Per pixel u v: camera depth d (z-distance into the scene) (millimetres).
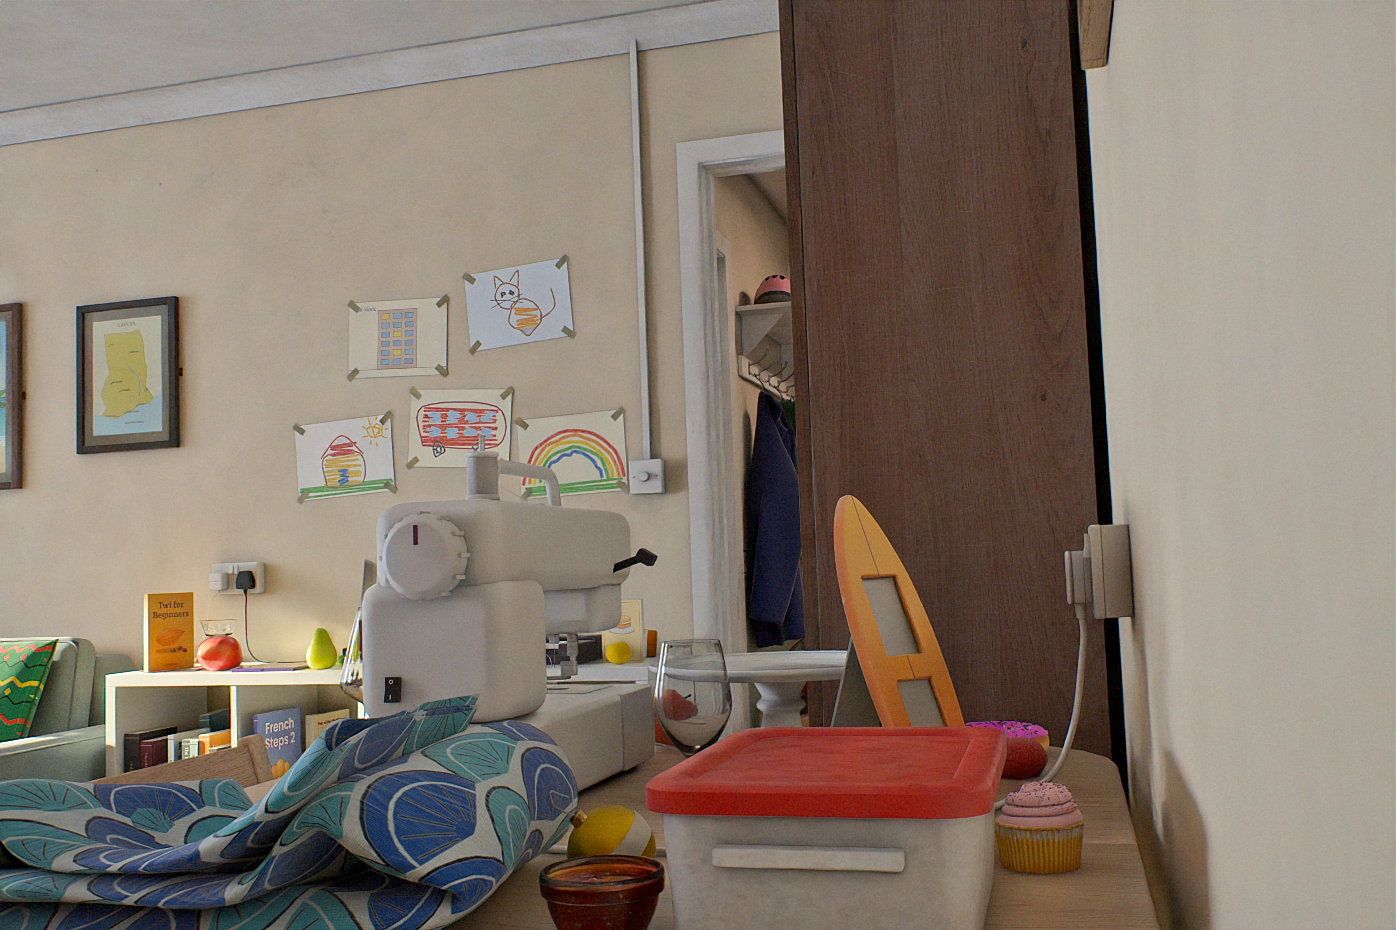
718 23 3359
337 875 885
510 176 3515
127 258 3837
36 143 3952
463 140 3560
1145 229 805
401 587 1118
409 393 3558
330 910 765
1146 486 928
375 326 3596
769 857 678
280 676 3176
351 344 3613
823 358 1653
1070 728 1233
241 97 3743
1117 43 969
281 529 3641
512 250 3500
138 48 3481
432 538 1112
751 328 4588
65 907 823
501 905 859
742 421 4528
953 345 1610
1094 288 1704
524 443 3454
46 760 3162
